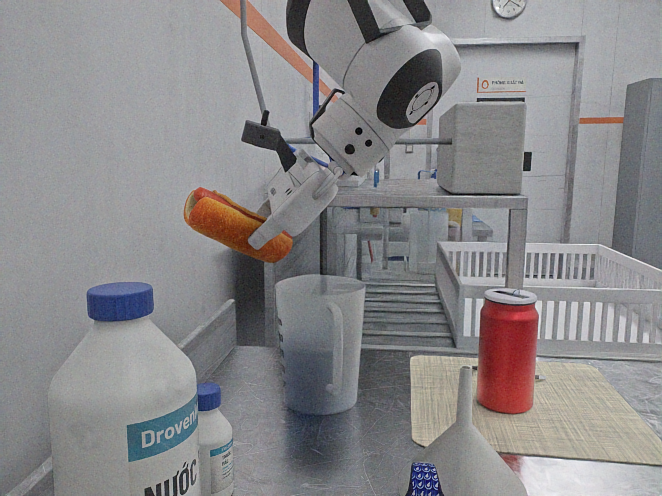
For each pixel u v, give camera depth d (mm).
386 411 716
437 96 614
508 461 602
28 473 547
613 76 5190
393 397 757
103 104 669
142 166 775
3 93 501
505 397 700
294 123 1959
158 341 357
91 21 641
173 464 349
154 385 337
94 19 648
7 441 516
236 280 1258
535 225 5586
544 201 5541
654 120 4733
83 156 628
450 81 662
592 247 1699
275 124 1642
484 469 514
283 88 1752
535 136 5450
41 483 430
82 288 631
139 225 769
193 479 370
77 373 335
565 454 614
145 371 339
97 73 655
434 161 5581
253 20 1361
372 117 644
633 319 1385
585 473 582
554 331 1157
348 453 615
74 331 618
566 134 5420
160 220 838
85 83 630
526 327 685
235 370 850
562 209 5536
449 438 531
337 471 581
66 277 600
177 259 908
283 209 603
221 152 1129
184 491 360
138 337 348
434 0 5233
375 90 563
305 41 598
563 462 602
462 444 523
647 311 1375
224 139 1148
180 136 911
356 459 603
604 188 5356
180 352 373
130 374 334
